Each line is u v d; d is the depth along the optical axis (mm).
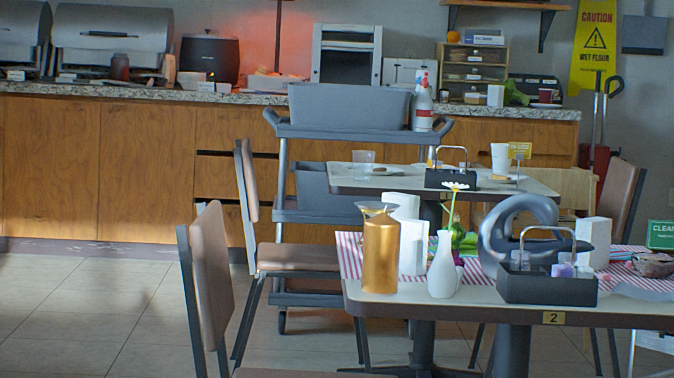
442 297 2234
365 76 6571
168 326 4969
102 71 6367
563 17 6884
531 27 6886
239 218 6296
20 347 4529
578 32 6844
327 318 5260
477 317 2191
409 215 2806
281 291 4962
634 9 6889
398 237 2244
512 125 6273
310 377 2715
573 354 4863
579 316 2195
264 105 6273
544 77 6840
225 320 2553
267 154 6901
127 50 6371
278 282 4857
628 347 5027
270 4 6830
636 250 2891
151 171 6252
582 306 2219
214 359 4506
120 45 6343
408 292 2272
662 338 4165
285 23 6846
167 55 6327
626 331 5315
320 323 5162
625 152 6992
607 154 6678
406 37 6874
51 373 4214
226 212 6290
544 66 6916
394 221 2243
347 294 2231
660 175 7015
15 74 6296
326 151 6264
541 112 6246
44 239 6353
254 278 4478
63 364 4334
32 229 6274
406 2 6849
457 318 2190
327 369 4451
